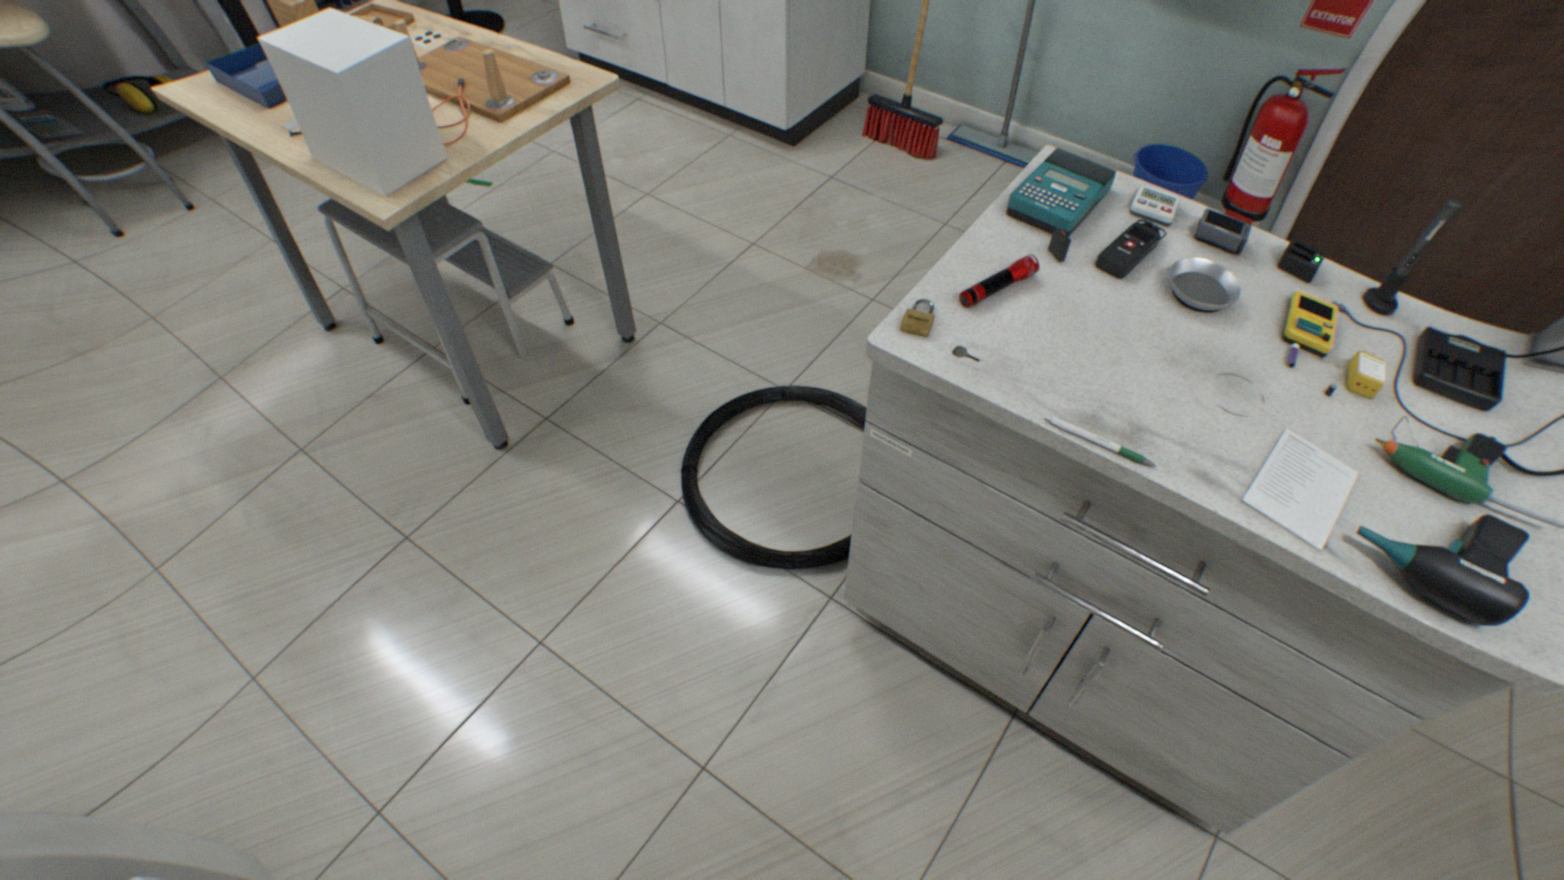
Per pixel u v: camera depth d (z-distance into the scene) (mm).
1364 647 939
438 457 2043
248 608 1770
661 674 1695
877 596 1615
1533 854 1490
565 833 1499
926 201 2734
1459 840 1489
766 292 2443
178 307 2401
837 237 2610
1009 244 1220
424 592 1808
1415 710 951
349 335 2315
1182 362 1070
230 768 1544
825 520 1936
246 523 1912
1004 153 2879
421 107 1428
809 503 1966
